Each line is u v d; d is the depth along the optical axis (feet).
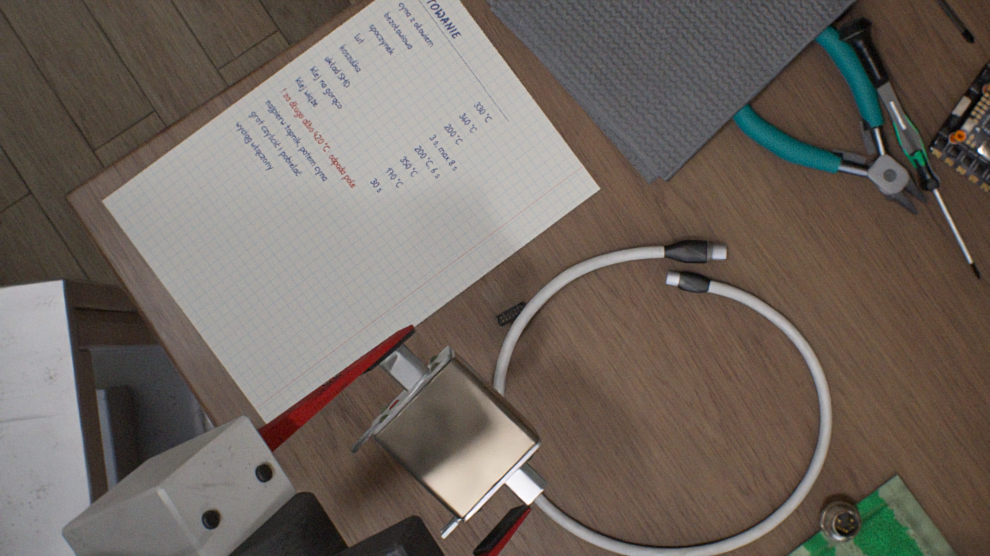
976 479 2.936
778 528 2.931
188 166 2.947
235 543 1.819
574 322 2.943
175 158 2.947
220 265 2.940
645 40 2.935
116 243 2.945
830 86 2.962
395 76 2.955
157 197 2.945
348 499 2.929
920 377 2.943
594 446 2.935
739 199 2.953
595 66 2.940
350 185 2.947
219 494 1.826
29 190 5.446
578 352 2.941
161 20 5.468
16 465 3.131
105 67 5.462
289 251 2.942
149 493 1.787
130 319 3.833
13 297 3.143
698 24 2.913
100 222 2.946
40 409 3.135
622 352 2.942
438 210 2.946
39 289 3.144
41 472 3.131
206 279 2.939
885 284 2.949
